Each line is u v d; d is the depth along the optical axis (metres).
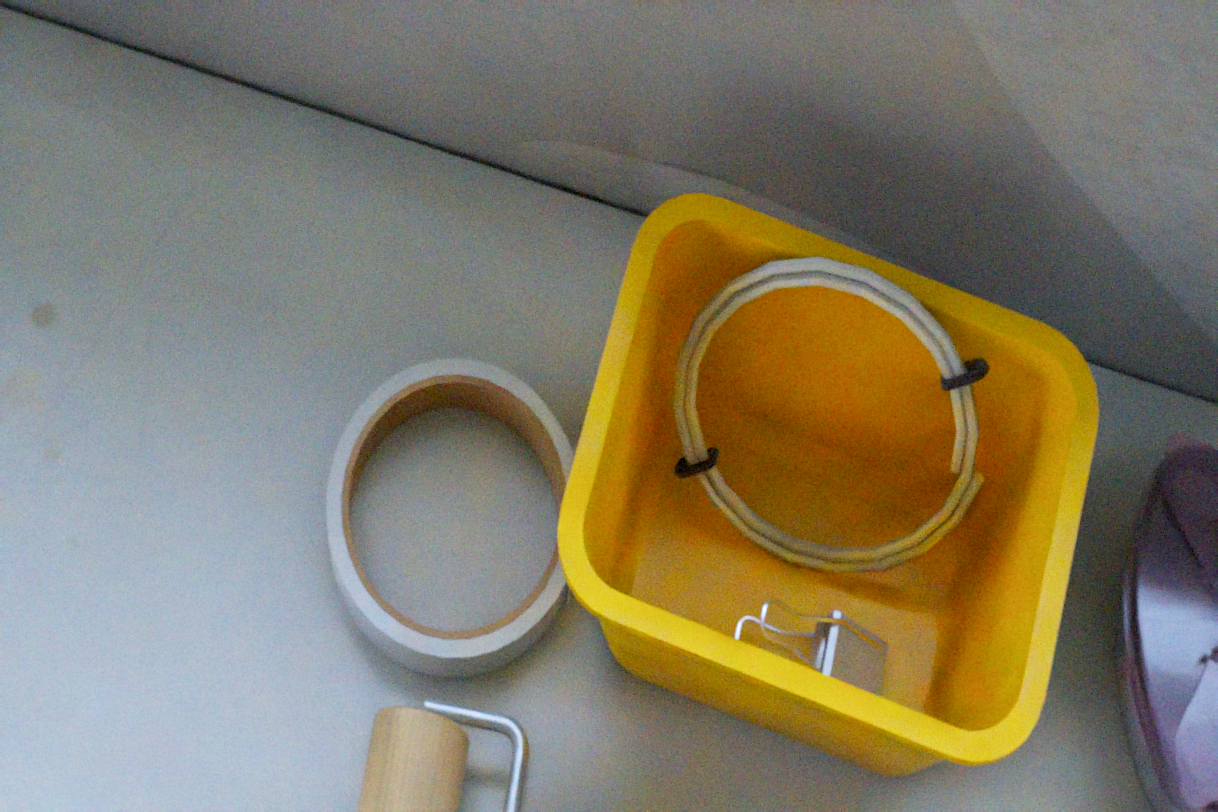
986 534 0.859
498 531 0.868
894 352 0.824
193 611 0.850
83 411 0.871
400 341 0.888
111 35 0.921
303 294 0.892
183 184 0.902
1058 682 0.865
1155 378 0.907
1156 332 0.881
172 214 0.898
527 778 0.839
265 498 0.865
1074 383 0.795
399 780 0.802
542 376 0.888
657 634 0.757
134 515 0.860
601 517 0.800
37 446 0.865
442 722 0.811
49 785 0.827
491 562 0.864
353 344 0.887
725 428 0.882
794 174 0.864
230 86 0.917
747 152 0.861
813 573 0.868
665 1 0.801
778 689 0.756
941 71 0.788
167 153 0.906
